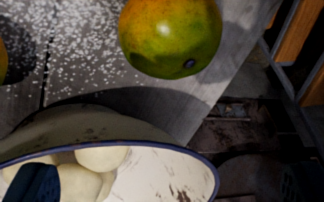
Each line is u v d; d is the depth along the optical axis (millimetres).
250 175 1188
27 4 255
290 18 1117
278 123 1443
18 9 255
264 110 1451
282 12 1307
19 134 294
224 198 1097
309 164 97
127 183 470
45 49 297
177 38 231
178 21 227
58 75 325
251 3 290
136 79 351
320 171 95
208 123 1318
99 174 423
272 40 1531
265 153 1323
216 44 250
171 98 387
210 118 1321
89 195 373
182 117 423
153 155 421
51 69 317
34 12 263
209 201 393
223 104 1387
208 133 1290
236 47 336
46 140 269
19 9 256
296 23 1110
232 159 1203
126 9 245
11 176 367
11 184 106
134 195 476
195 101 400
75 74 329
